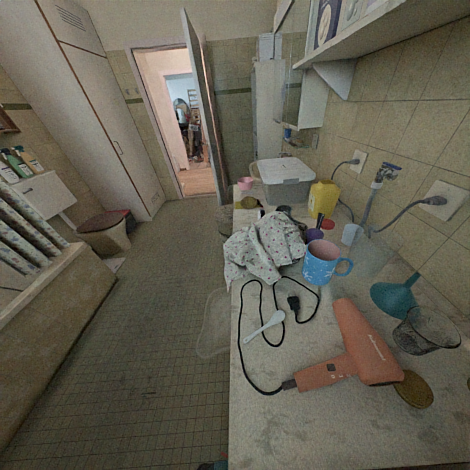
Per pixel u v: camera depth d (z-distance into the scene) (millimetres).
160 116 3926
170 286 1638
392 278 531
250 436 301
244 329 444
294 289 526
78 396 1039
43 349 1065
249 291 533
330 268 475
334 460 275
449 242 450
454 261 443
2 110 1378
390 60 571
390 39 499
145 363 1150
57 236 1191
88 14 1767
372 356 317
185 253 1996
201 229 2365
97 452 860
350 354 348
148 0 1747
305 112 1014
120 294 1608
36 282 1077
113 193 2324
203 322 1339
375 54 628
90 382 1090
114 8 1768
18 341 957
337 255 498
